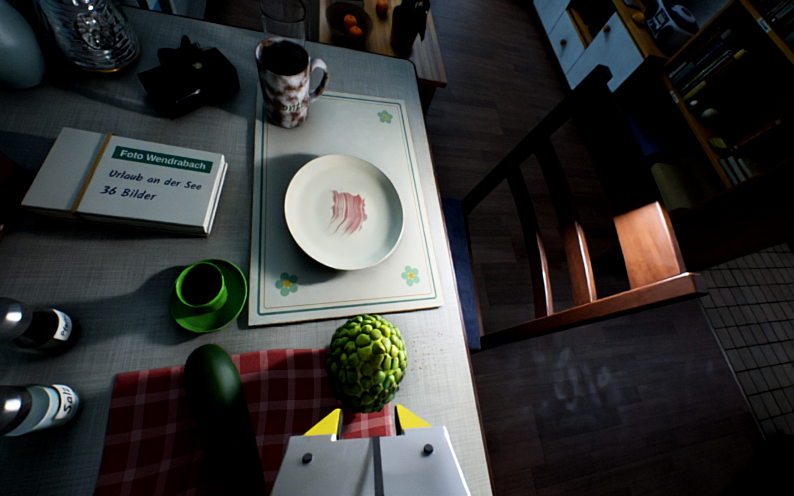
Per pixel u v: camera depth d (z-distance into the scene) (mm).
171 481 311
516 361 1283
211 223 411
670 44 1664
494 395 1202
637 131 1828
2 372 308
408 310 451
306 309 408
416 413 400
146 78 443
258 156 478
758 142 1506
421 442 187
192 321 369
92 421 313
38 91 427
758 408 1546
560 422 1233
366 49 1144
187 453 323
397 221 482
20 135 399
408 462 171
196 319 371
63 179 366
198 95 488
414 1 1008
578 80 2065
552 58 2338
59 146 379
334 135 534
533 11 2553
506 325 1336
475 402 426
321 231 451
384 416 387
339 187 489
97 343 338
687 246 1357
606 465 1216
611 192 542
